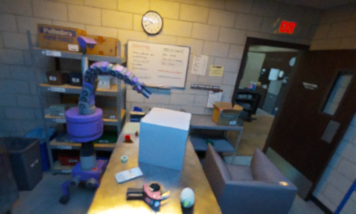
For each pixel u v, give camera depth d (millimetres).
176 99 2476
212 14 2114
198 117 2468
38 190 1929
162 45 2168
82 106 1526
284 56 6071
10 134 2384
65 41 1697
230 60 2357
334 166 2002
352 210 1804
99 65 1288
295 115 2462
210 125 2221
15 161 1726
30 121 2347
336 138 1893
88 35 1651
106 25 2025
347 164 1875
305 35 2348
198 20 2121
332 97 2075
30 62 2077
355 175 1797
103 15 1983
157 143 1194
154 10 2025
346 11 1983
